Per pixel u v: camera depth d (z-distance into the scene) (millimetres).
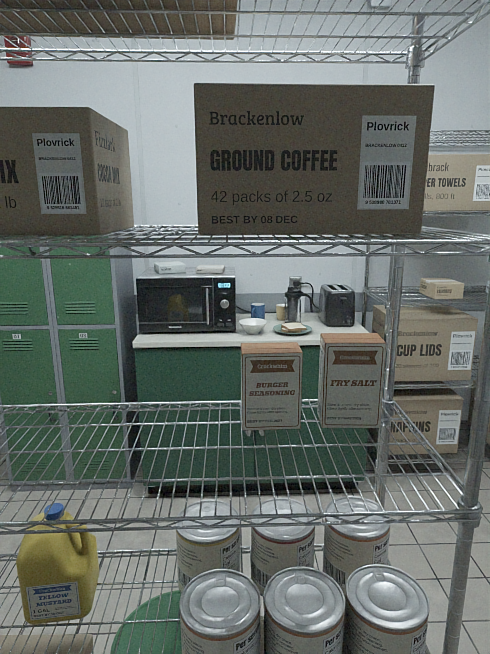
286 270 2778
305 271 2784
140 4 766
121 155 883
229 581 974
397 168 731
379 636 874
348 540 1105
